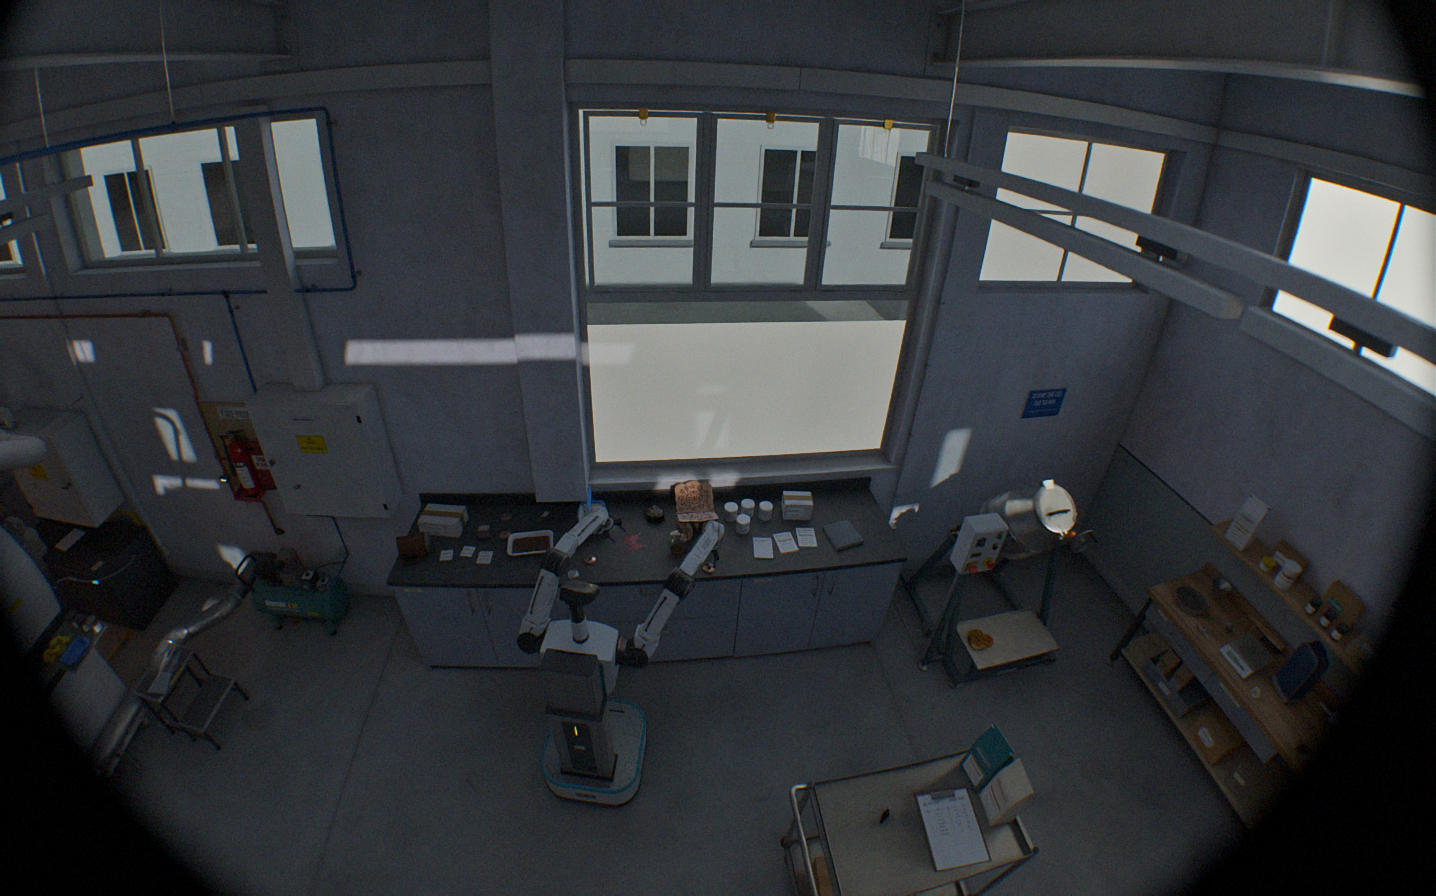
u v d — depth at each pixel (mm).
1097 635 3123
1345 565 1798
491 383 2808
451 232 2475
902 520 3557
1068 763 2347
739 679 2998
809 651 3180
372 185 2342
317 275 2471
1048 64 1741
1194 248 773
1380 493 1671
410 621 2668
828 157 2653
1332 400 1998
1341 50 730
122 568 2589
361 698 2648
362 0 2026
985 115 2524
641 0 2177
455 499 3059
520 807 2228
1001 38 1952
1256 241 2471
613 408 3109
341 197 2289
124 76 1941
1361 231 1897
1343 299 515
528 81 2150
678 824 2213
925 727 2669
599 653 2042
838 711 2796
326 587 2904
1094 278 3137
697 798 2340
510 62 2111
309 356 2540
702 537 2389
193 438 2738
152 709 2022
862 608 2989
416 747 2440
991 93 2434
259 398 2504
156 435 2702
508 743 2542
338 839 1898
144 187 2276
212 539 3050
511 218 2366
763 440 3316
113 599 2470
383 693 2704
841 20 2290
